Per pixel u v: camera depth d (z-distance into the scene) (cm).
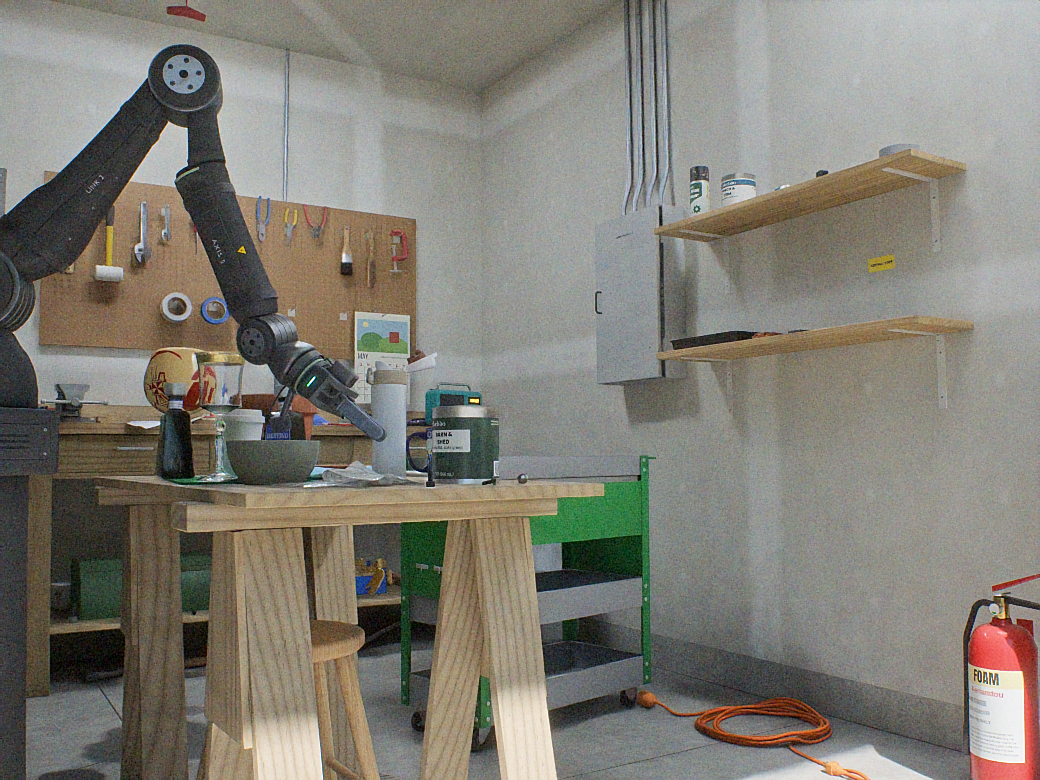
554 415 408.9
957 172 247.2
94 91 376.4
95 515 368.0
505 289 447.2
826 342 269.7
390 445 155.1
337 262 425.0
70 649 360.2
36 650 304.1
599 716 281.6
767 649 301.0
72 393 304.9
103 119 377.7
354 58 430.4
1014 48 234.9
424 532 265.4
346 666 174.5
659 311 333.0
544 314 417.8
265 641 128.5
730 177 297.1
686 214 339.9
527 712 147.2
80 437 315.1
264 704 126.0
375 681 327.3
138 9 378.4
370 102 440.7
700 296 332.5
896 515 261.7
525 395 429.4
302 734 127.5
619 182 374.1
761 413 306.3
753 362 310.0
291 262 413.6
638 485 293.5
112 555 370.4
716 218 296.4
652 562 350.6
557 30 403.6
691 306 336.4
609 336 355.8
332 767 189.3
